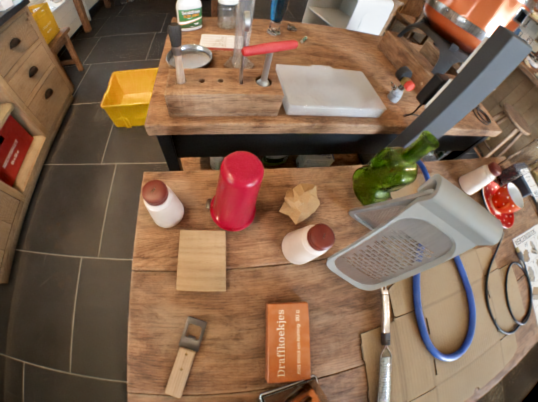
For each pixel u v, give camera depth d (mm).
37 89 1144
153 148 1405
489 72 238
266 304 304
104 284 934
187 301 308
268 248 363
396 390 221
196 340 273
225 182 250
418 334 271
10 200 924
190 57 559
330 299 317
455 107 315
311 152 591
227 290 322
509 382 517
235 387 240
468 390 190
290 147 561
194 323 286
